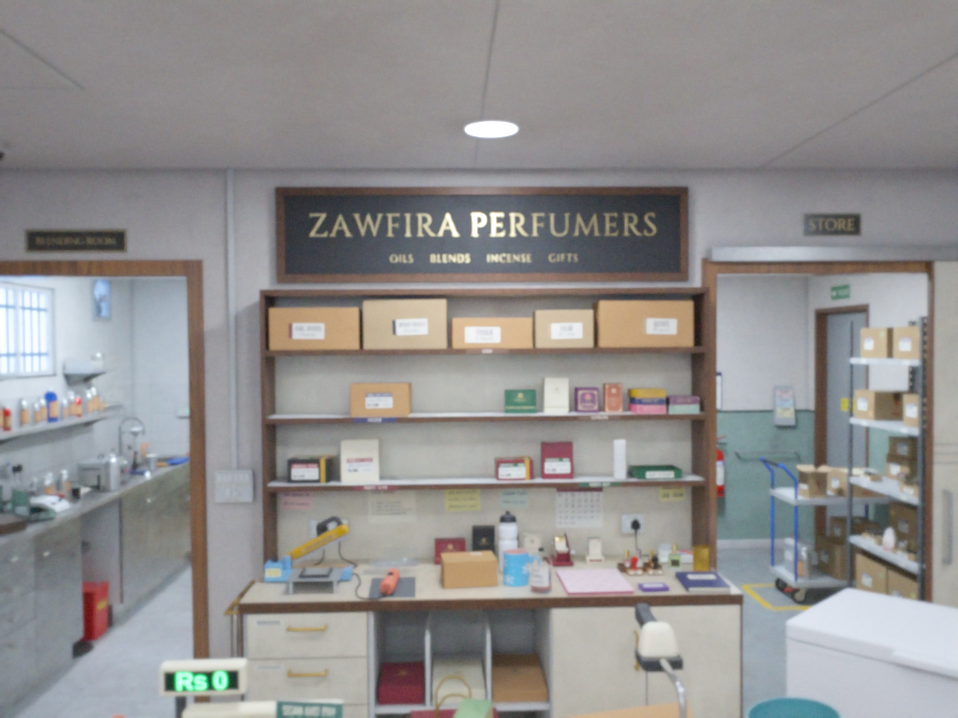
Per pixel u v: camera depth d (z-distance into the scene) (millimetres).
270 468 3465
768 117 2830
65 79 2353
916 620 2906
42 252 3544
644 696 3060
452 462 3614
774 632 5316
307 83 2428
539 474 3629
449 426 3610
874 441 6323
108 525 5490
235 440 3583
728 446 7482
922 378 4836
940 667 2542
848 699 2765
